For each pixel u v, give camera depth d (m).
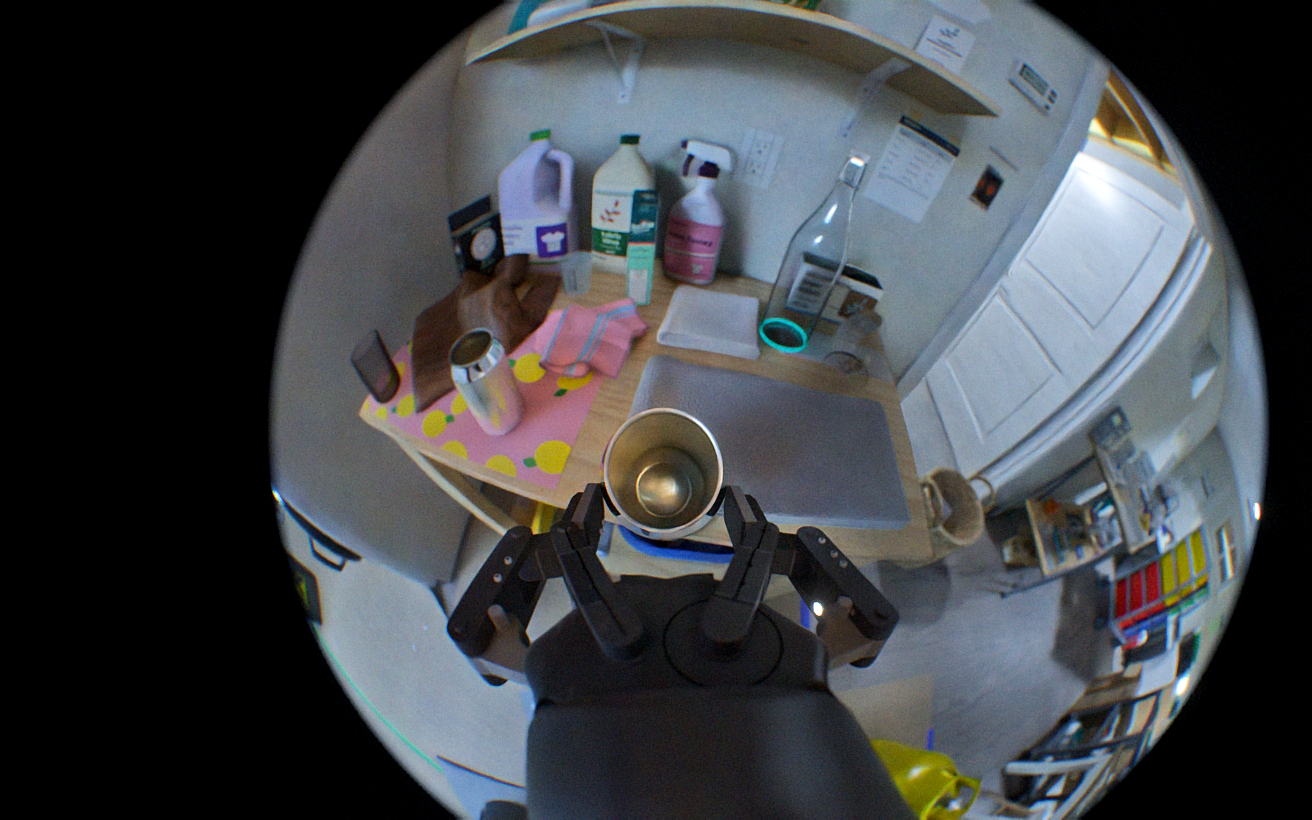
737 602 0.075
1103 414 0.848
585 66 0.207
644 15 0.101
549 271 0.453
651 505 0.223
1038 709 0.772
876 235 0.525
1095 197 0.599
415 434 0.218
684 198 0.421
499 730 0.364
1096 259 0.726
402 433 0.209
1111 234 0.589
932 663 0.945
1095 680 0.842
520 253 0.368
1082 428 0.919
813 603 0.108
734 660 0.064
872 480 0.367
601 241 0.443
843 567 0.104
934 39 0.113
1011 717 0.760
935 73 0.152
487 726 0.346
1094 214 0.650
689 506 0.238
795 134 0.377
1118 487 0.789
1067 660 0.991
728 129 0.372
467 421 0.262
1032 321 1.190
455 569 0.638
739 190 0.472
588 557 0.081
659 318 0.458
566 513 0.114
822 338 0.545
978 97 0.159
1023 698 0.833
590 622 0.057
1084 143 0.531
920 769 0.392
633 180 0.359
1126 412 0.810
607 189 0.364
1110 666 0.928
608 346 0.379
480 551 0.724
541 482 0.265
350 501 0.198
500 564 0.069
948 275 0.569
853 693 0.828
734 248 0.572
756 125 0.366
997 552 1.381
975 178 0.379
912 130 0.335
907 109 0.303
